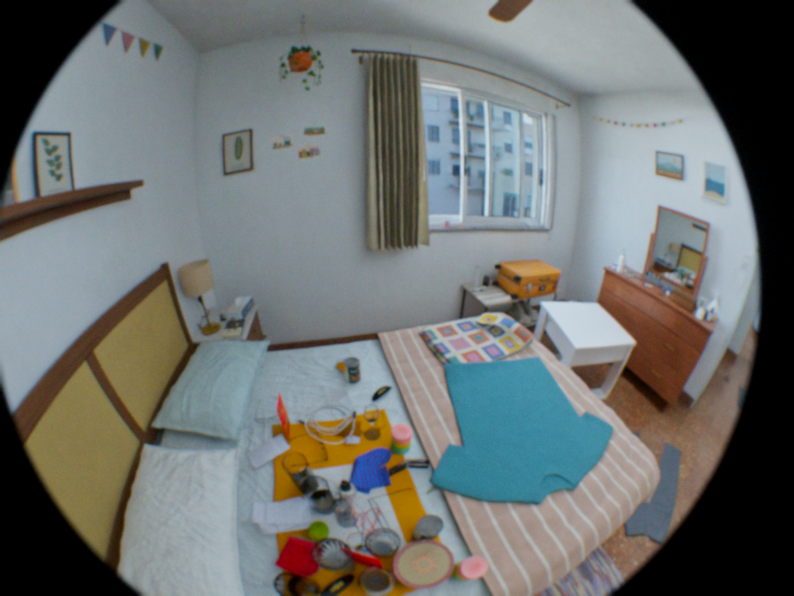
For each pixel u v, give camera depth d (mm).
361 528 520
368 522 539
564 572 248
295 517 517
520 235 2202
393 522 537
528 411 841
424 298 2236
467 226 2072
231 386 892
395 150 1632
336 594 308
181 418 723
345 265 1983
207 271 1271
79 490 204
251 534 456
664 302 1046
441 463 697
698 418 697
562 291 2634
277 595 287
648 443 826
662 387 998
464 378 1062
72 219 419
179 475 481
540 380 985
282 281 1925
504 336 1289
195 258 1525
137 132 710
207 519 388
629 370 1506
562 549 310
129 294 738
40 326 275
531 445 694
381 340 1369
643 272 1454
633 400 1207
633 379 1397
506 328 1297
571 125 1835
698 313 743
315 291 2012
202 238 1648
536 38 970
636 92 978
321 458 756
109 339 586
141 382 735
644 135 1119
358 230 1900
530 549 356
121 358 639
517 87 1605
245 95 1321
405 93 1398
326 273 1976
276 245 1813
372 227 1755
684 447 603
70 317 417
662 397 978
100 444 385
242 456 727
